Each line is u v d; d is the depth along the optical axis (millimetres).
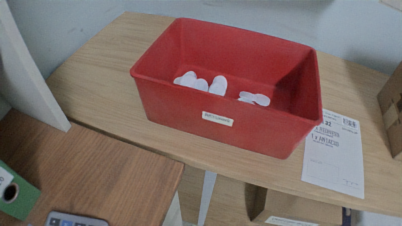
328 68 594
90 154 361
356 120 466
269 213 796
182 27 483
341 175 375
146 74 393
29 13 421
